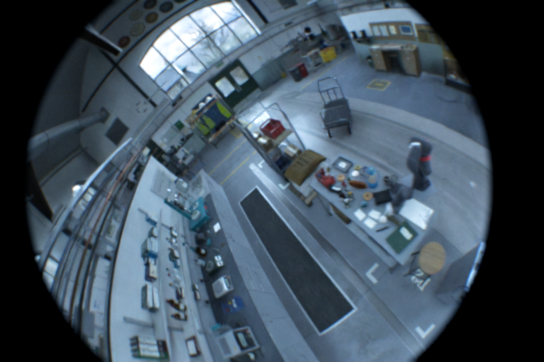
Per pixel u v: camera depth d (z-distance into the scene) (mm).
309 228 2614
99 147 5985
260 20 6137
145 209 2215
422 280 1143
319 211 2680
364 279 1663
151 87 6033
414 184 920
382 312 1312
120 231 1490
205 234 2459
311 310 1797
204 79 6929
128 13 3322
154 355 605
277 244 2766
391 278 1443
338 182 1790
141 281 1282
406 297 1169
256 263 2514
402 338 867
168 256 1950
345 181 1740
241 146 5680
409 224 1051
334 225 2381
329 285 1889
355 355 1070
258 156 4696
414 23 1601
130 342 633
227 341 1118
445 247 1114
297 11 6254
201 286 1843
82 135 5183
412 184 941
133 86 5468
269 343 1093
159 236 1761
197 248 2451
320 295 1870
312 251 2346
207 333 1314
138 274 1316
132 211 1915
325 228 2443
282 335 1332
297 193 3016
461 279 529
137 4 3236
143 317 967
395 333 970
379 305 1396
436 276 1028
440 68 1960
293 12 6246
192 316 1220
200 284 1860
